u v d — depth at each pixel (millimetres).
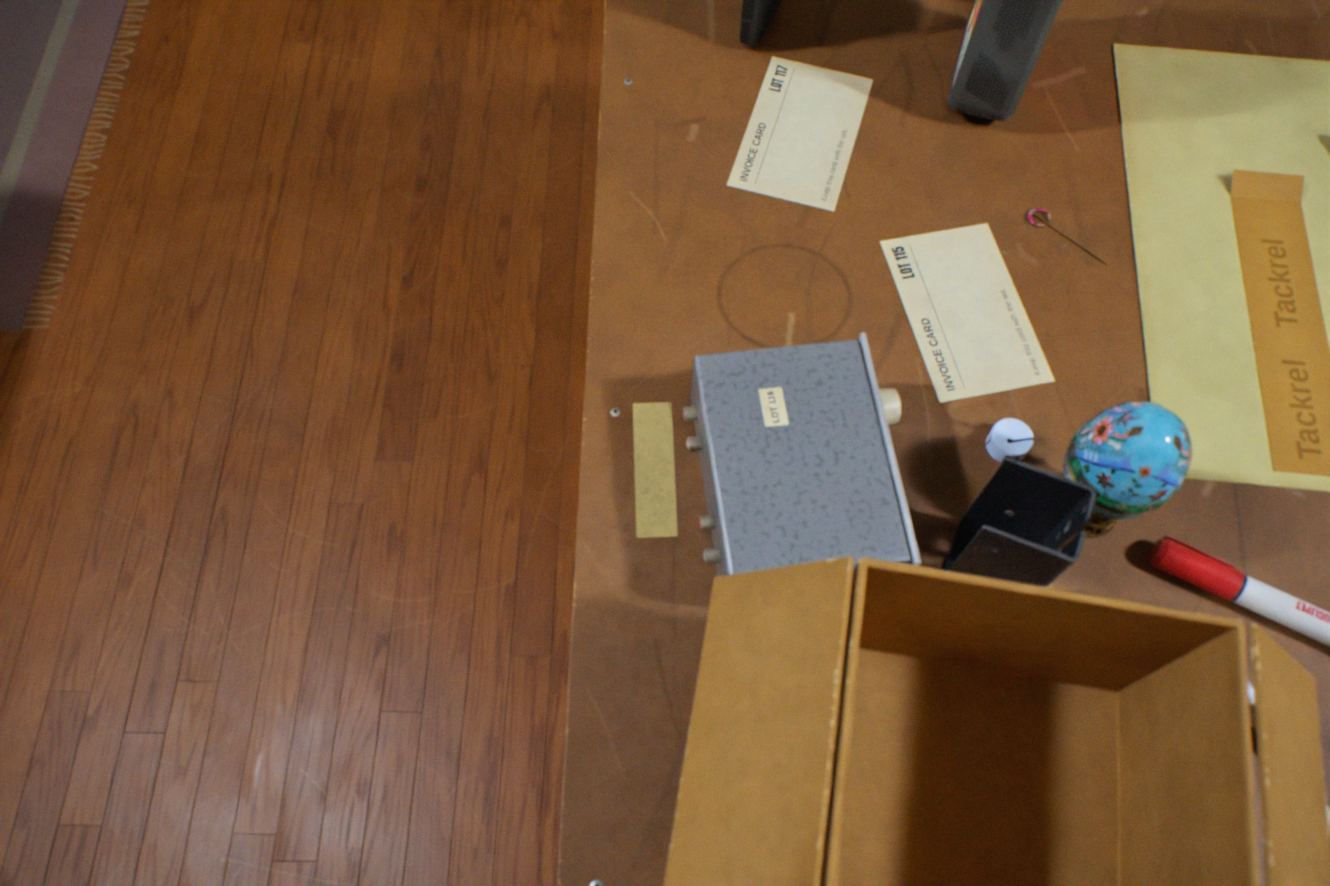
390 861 1343
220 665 1449
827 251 698
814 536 552
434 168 1821
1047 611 479
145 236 1756
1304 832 449
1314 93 758
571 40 1952
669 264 693
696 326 673
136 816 1364
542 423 1612
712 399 586
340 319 1689
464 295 1710
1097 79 765
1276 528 616
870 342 668
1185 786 478
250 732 1411
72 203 1779
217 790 1379
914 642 555
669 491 623
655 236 703
